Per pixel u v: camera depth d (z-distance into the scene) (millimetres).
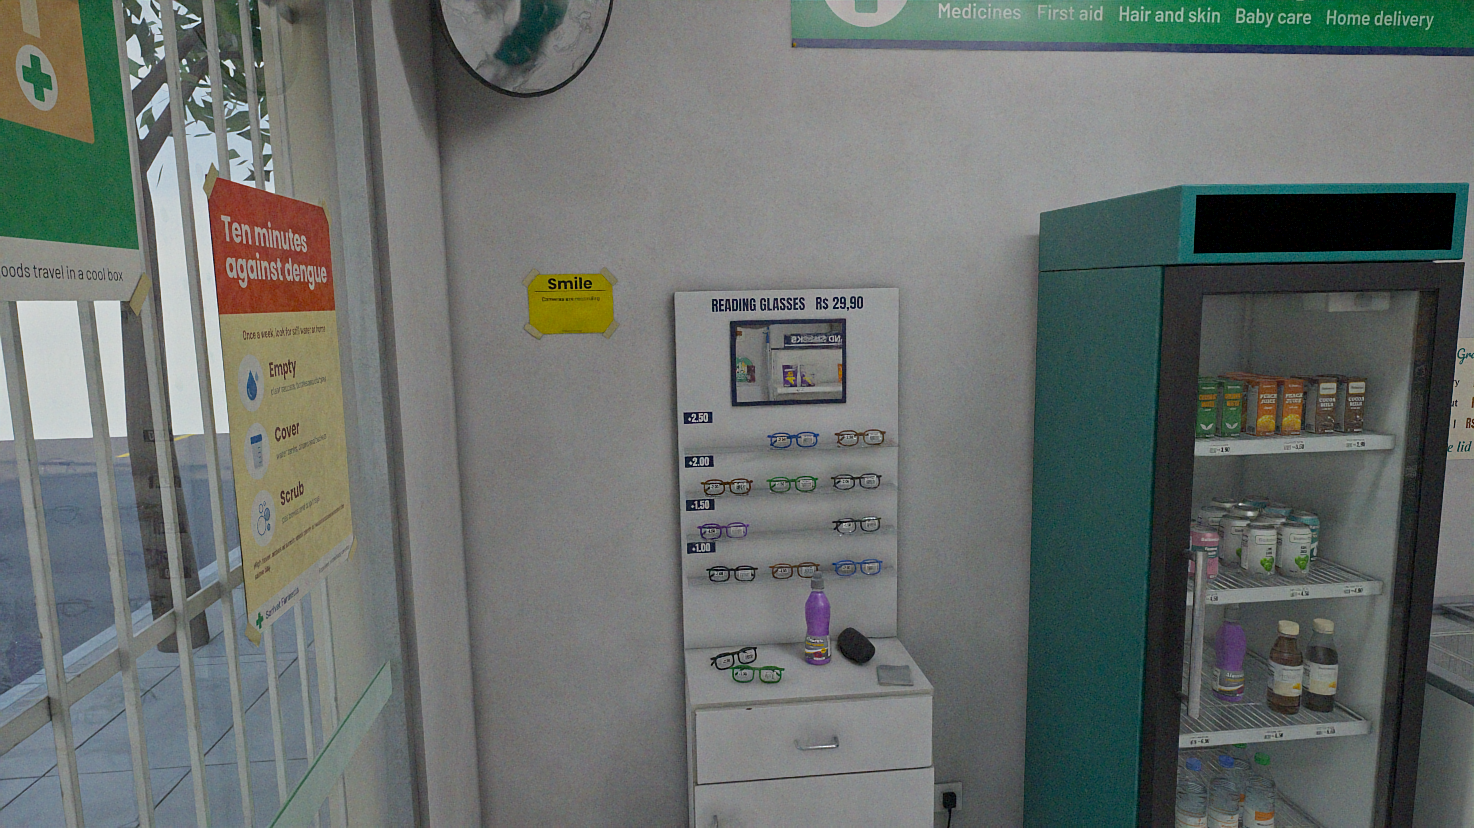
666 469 2334
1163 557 1778
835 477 2298
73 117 829
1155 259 1773
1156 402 1797
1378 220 1730
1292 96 2377
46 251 787
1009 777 2563
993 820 2576
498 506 2300
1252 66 2354
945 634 2481
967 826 2570
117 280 892
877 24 2234
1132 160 2354
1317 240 1722
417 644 1821
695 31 2192
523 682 2371
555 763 2411
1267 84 2365
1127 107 2333
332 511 1469
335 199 1688
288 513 1289
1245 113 2369
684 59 2199
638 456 2321
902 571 2442
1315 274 1728
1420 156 2438
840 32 2227
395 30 1807
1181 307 1707
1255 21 2336
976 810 2566
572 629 2366
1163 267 1760
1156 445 1809
